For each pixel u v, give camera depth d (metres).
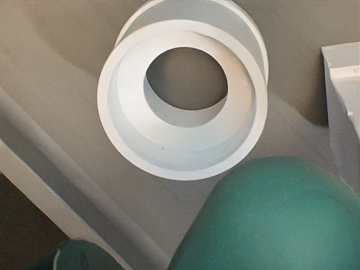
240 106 0.236
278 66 0.258
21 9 0.257
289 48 0.254
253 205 0.063
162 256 0.303
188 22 0.207
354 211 0.065
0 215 0.393
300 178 0.065
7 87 0.273
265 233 0.061
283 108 0.265
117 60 0.215
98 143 0.280
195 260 0.068
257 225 0.062
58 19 0.257
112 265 0.067
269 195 0.063
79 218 0.273
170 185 0.286
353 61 0.229
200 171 0.231
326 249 0.060
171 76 0.264
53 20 0.258
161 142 0.246
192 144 0.245
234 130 0.241
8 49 0.265
